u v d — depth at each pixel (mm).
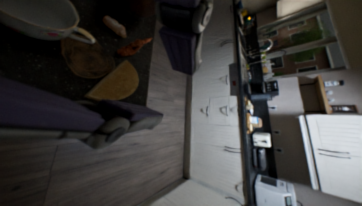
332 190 1003
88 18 249
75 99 218
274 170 1512
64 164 823
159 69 1632
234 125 1400
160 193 1377
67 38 219
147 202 1228
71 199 830
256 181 1320
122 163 1119
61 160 814
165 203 1152
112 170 1048
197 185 1468
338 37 1395
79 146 895
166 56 1775
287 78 1635
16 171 673
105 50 268
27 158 707
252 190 1213
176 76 1907
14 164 671
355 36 1320
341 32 1393
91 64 244
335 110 1241
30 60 182
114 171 1059
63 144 831
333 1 1492
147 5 283
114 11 295
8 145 663
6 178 647
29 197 697
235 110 1429
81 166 891
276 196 1125
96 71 249
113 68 277
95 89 220
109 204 1001
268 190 1169
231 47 1637
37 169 731
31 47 184
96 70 249
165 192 1398
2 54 163
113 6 294
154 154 1409
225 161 1382
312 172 1106
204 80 1808
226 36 1724
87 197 897
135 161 1219
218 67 1701
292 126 1503
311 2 1587
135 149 1234
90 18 252
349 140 1001
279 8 1703
